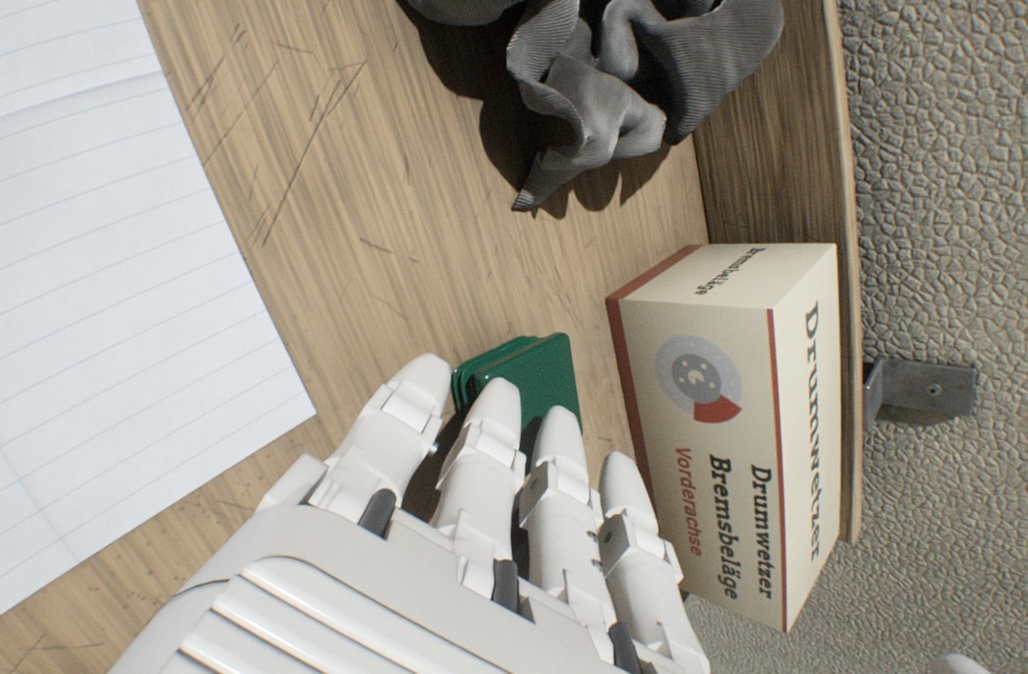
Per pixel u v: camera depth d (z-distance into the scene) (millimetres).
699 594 266
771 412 196
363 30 144
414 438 98
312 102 136
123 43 105
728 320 193
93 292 106
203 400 124
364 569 52
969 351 263
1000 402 262
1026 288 232
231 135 124
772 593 231
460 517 84
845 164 226
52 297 101
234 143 124
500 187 183
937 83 222
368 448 86
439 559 64
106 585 112
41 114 96
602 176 221
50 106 97
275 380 136
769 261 221
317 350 144
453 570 64
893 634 377
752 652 504
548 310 205
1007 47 196
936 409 285
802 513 225
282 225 134
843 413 279
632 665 71
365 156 148
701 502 239
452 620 52
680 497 247
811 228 248
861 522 356
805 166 237
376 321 155
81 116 101
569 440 140
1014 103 204
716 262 236
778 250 231
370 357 155
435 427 106
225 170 124
